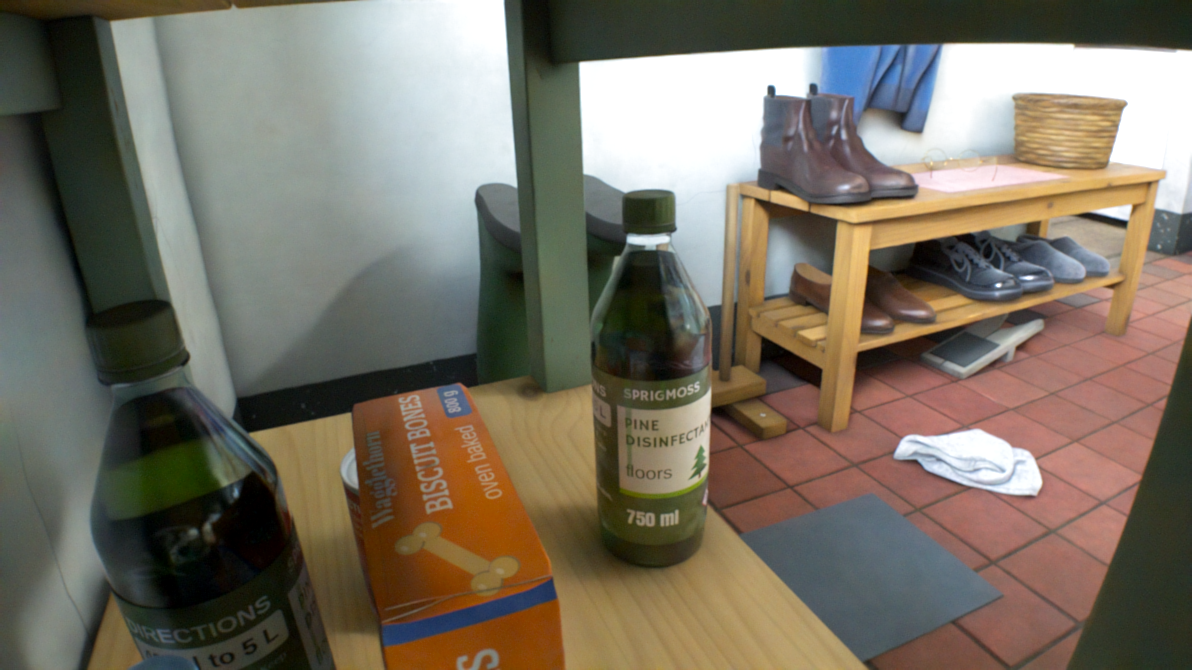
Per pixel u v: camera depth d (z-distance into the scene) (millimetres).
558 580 451
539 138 618
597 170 1317
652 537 441
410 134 1167
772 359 1639
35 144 479
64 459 447
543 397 706
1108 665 173
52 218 493
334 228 1171
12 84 379
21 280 422
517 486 557
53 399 445
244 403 1213
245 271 1137
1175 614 152
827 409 1296
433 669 178
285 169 1110
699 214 1434
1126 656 167
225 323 1153
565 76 608
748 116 1399
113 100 493
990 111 1663
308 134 1104
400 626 171
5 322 391
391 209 1197
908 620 837
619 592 437
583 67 1238
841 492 1120
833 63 1368
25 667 325
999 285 1418
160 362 233
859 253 1170
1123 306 1600
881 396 1428
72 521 441
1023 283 1471
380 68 1111
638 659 384
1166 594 155
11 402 383
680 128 1353
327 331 1228
